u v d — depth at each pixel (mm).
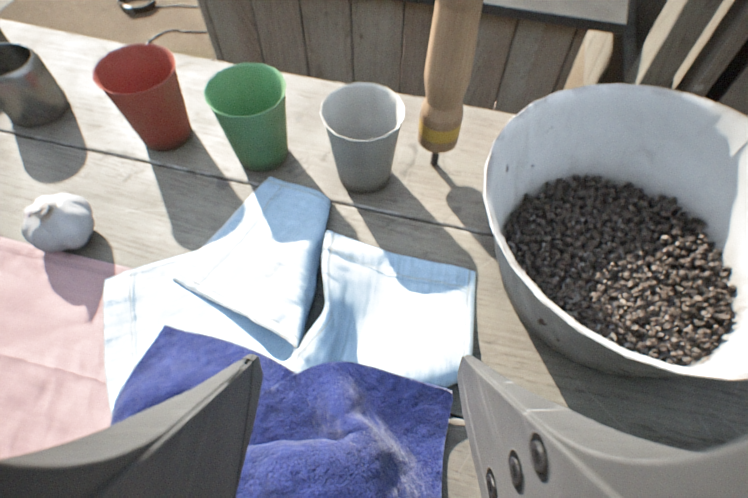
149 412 93
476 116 496
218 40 1115
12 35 553
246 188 440
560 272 377
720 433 331
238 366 129
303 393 308
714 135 379
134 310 368
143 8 1819
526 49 946
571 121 395
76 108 493
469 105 1093
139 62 437
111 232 412
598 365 330
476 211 430
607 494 66
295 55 1096
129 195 434
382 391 321
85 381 342
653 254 395
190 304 373
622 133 406
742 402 343
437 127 397
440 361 336
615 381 349
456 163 461
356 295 373
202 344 345
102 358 352
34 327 364
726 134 373
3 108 460
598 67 1468
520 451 98
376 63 1060
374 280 385
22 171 447
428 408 325
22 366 348
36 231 369
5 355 352
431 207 432
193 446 94
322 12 990
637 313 362
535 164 407
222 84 415
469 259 403
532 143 389
